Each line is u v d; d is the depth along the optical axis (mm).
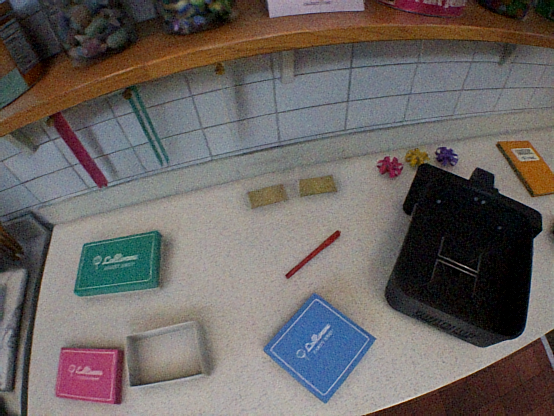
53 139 496
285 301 518
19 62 267
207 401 427
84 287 521
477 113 656
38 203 617
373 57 497
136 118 512
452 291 445
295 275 545
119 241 578
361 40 286
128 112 497
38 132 470
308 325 438
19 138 443
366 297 505
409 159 686
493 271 468
